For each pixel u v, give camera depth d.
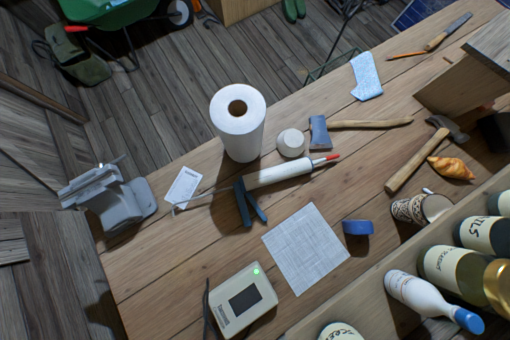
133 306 0.500
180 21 1.813
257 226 0.547
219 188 0.578
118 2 1.489
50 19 1.597
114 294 0.508
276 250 0.528
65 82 1.620
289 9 1.831
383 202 0.559
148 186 0.576
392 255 0.345
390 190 0.553
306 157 0.562
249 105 0.392
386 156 0.596
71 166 1.267
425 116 0.630
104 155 1.568
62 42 1.514
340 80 0.673
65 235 0.891
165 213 0.561
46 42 1.551
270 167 0.593
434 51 0.699
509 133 0.555
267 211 0.558
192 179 0.586
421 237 0.346
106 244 0.541
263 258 0.525
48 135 1.258
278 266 0.517
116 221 0.489
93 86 1.748
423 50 0.701
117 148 1.582
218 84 1.731
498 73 0.446
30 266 0.707
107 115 1.667
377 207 0.556
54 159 1.195
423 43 0.709
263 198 0.568
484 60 0.451
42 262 0.749
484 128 0.600
